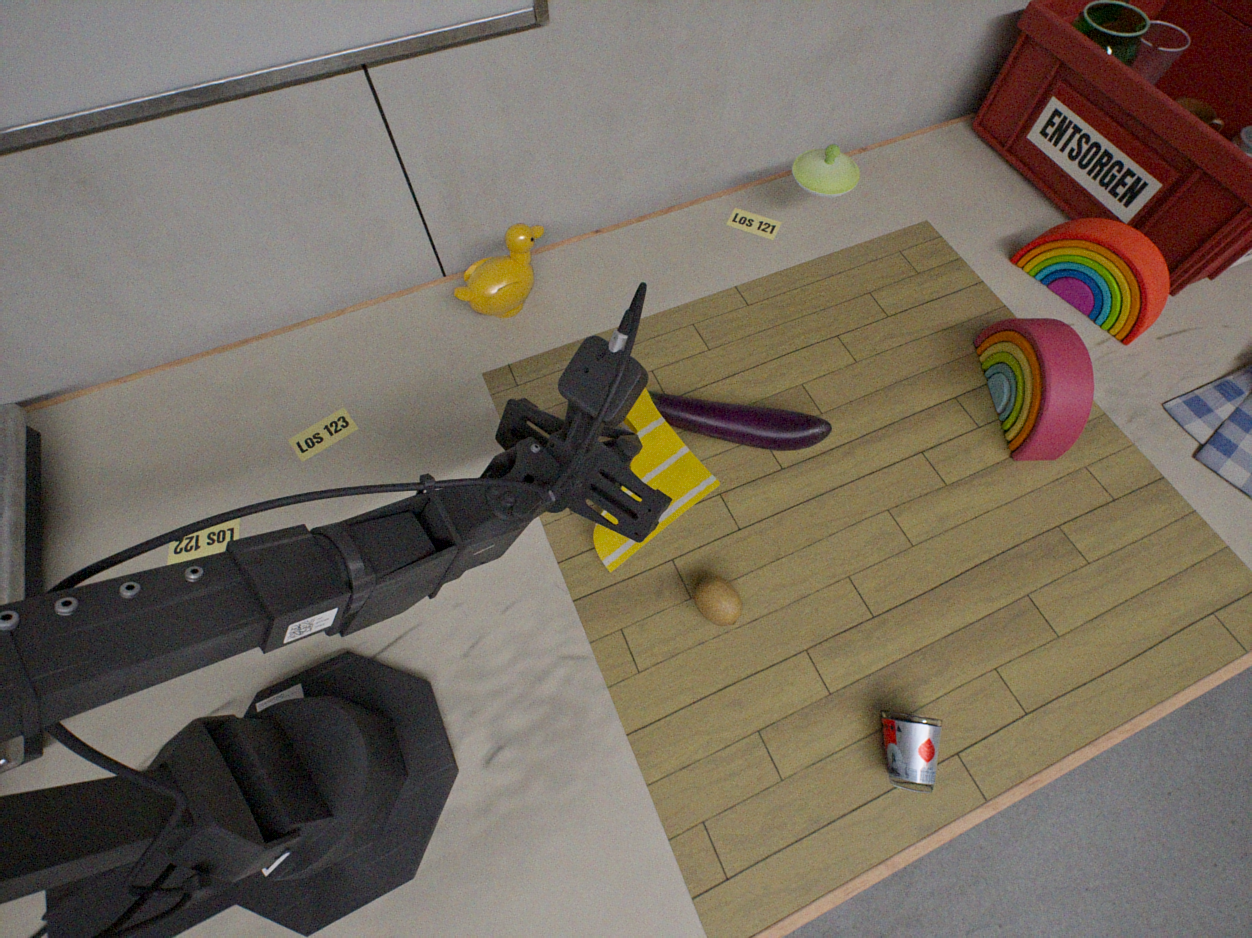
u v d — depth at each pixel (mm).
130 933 285
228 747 400
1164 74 887
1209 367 716
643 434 655
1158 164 698
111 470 648
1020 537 618
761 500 635
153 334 697
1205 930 1187
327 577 268
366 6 510
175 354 732
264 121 561
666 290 765
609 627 575
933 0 752
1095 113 739
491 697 548
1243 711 1367
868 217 825
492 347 724
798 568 602
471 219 743
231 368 709
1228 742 1338
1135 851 1245
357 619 305
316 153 604
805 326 739
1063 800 1286
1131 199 738
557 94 655
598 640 570
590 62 640
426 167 663
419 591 330
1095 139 750
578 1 585
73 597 213
